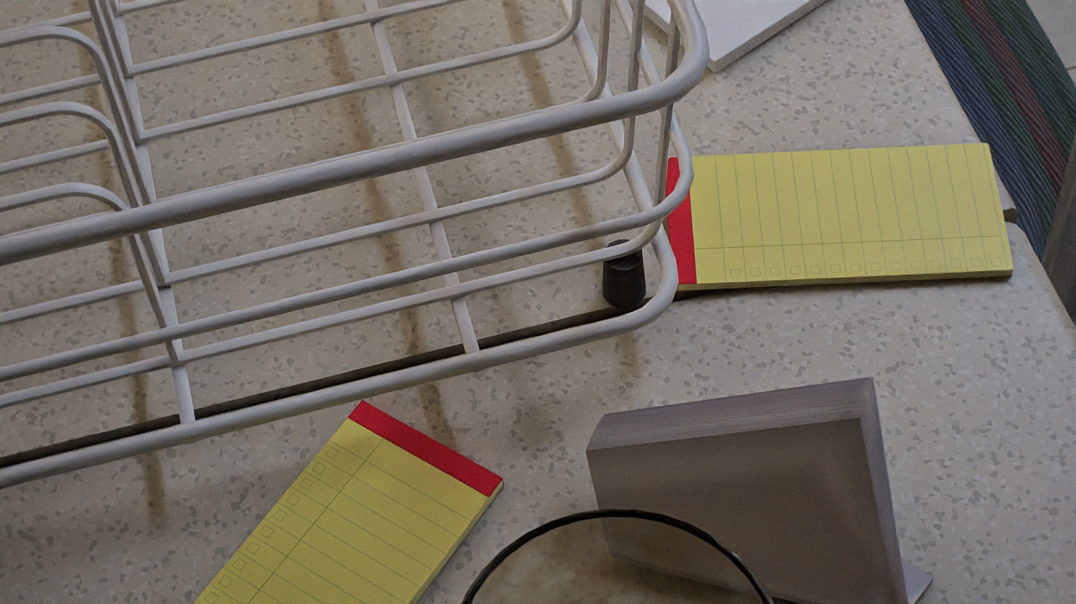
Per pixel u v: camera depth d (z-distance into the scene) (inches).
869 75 24.52
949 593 20.02
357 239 22.32
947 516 20.58
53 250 17.39
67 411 22.12
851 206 23.04
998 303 22.23
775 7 25.03
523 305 22.64
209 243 23.51
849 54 24.77
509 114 24.50
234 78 25.19
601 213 23.42
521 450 21.42
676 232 22.96
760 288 22.60
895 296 22.38
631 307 22.47
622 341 22.24
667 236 23.14
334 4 25.91
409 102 24.73
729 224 22.99
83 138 24.70
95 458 20.60
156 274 21.91
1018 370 21.65
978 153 23.42
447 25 25.54
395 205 23.70
